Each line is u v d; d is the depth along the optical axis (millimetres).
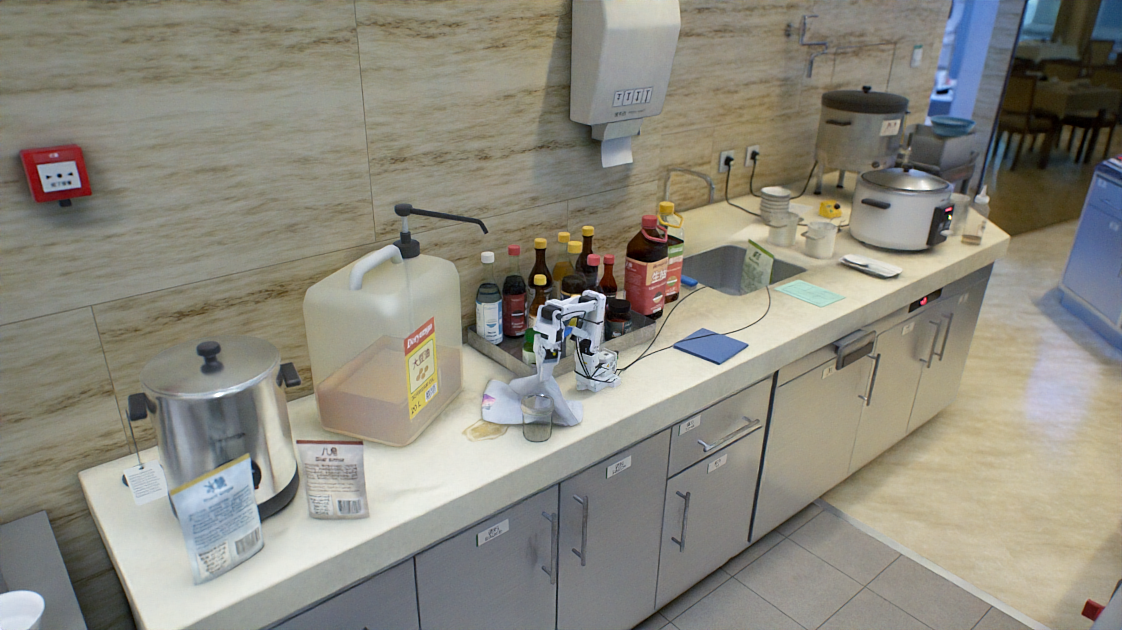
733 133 3287
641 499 1976
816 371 2377
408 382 1576
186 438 1294
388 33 1658
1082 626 2337
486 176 1956
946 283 2757
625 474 1890
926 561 2578
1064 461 3122
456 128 1850
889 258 2765
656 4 1968
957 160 3953
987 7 4868
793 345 2172
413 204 1844
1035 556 2612
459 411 1776
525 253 2131
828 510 2810
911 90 4163
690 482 2108
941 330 2953
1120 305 4007
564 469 1685
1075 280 4412
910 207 2712
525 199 2065
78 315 1451
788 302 2387
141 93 1393
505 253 2084
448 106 1815
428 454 1620
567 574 1874
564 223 2189
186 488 1209
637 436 1824
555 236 2183
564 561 1847
